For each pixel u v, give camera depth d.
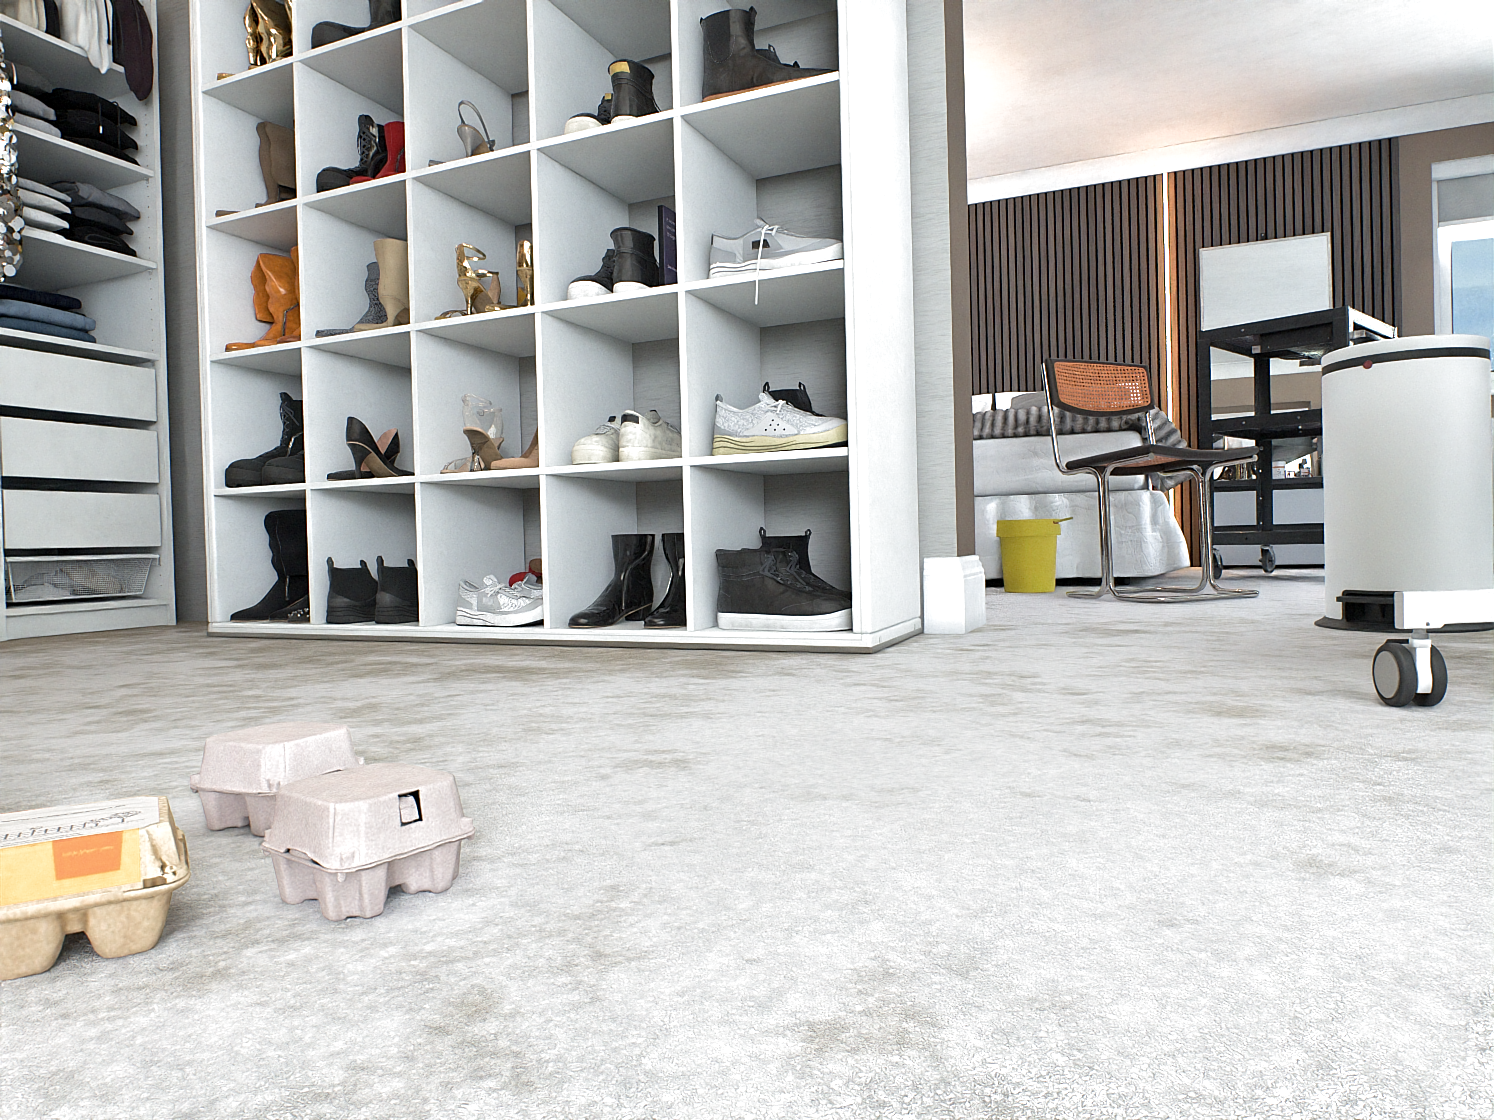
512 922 0.554
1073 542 3.816
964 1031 0.419
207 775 0.744
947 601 2.121
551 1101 0.374
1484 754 0.889
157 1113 0.370
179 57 3.104
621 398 2.362
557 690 1.440
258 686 1.561
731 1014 0.440
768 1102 0.370
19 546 2.591
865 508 1.779
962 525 2.189
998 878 0.605
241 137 2.582
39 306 2.664
